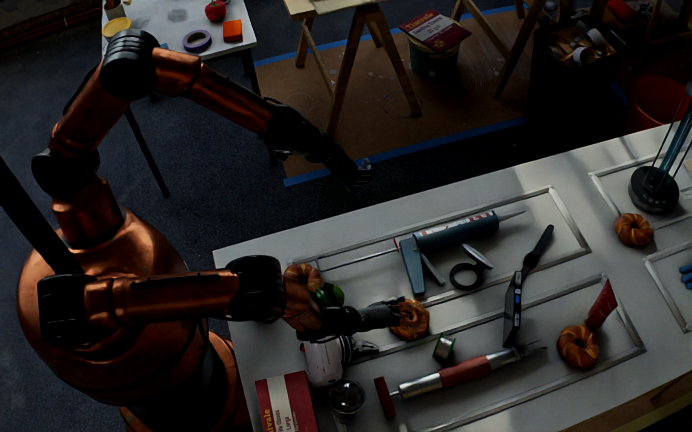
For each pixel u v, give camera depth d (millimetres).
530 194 1696
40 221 999
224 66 3229
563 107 2598
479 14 2974
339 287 1503
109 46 929
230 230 2608
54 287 916
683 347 1402
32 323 1109
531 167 1755
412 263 1554
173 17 2309
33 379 2238
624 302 1489
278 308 973
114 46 917
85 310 917
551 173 1739
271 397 1338
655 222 1620
